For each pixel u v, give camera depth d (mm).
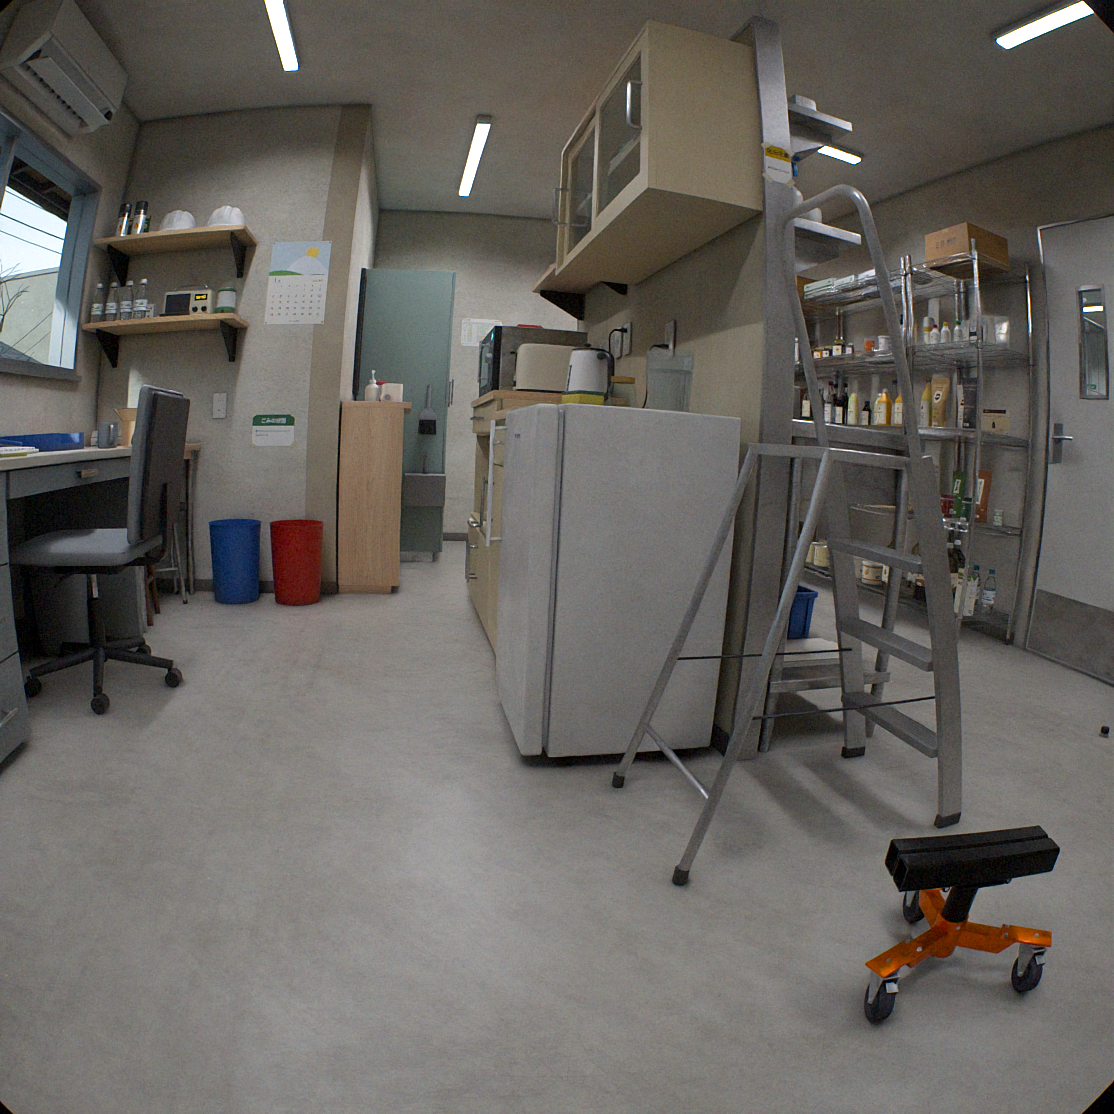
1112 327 2042
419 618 2940
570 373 2237
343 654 2382
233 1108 546
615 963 930
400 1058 699
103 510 2175
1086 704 1937
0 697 1203
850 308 4103
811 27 1899
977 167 2695
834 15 1770
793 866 1190
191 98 2491
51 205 3304
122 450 1998
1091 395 2228
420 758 1630
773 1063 690
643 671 1612
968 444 3114
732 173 1443
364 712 1884
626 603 1575
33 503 2101
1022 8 1268
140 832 1116
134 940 809
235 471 3087
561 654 1564
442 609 3119
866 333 3957
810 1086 635
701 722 1668
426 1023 774
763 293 1510
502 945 967
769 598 1620
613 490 1525
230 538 2877
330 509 3213
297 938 918
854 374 4103
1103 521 2210
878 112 2471
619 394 2646
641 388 2396
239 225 2616
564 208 2321
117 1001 665
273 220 2907
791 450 1247
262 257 2931
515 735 1665
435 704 1990
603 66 2499
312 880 1083
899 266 3538
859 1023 741
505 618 1841
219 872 1052
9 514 1974
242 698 1884
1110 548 2170
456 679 2216
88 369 2702
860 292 3680
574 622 1558
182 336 2915
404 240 4753
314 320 3043
